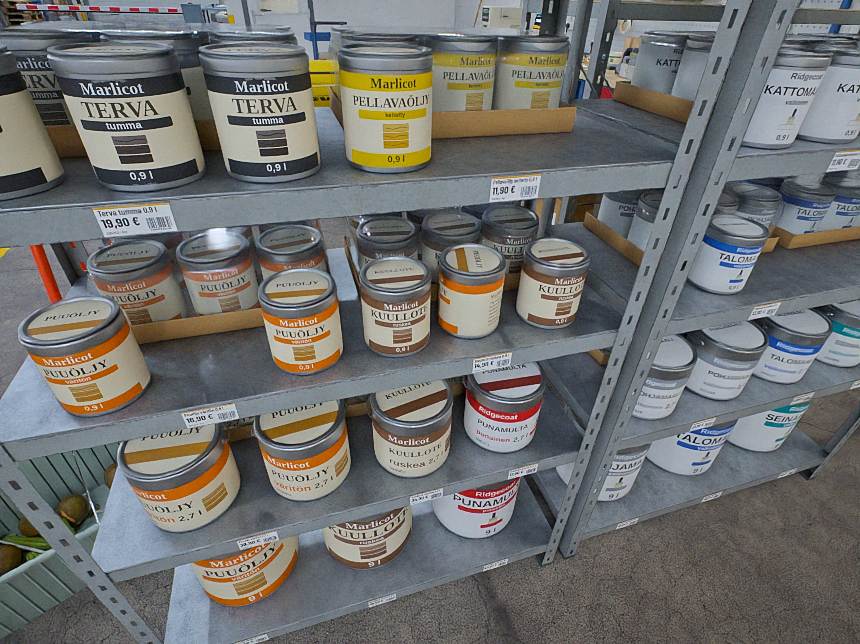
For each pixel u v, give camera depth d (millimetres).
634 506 1355
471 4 6823
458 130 703
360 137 542
